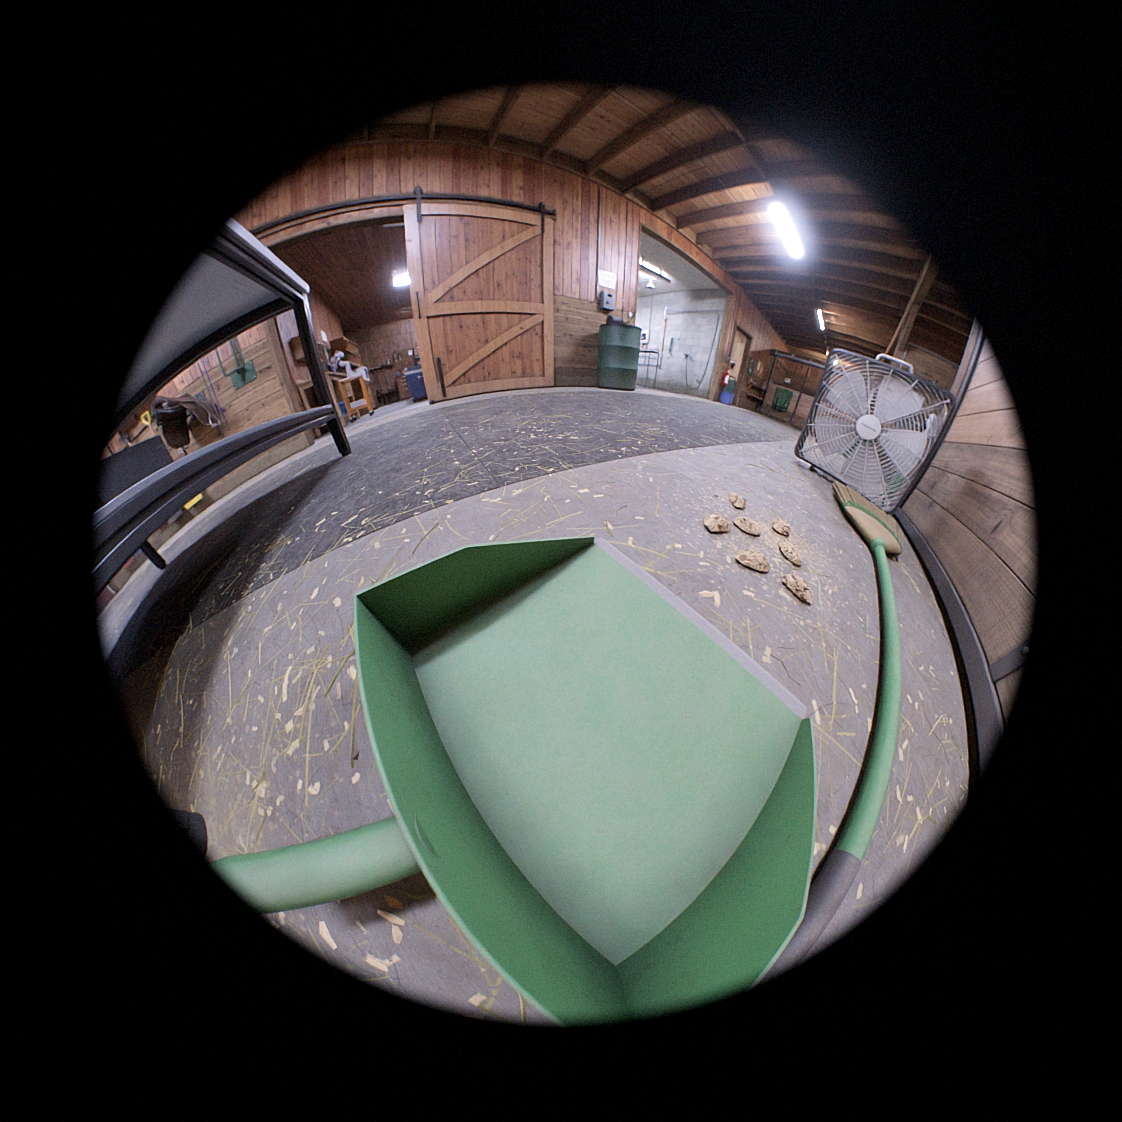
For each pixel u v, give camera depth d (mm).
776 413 5149
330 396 527
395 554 243
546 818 81
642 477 398
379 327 4064
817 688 117
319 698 111
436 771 80
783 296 2028
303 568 218
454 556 148
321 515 327
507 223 903
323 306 1626
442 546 254
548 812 83
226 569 198
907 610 142
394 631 145
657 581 217
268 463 1160
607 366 2325
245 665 101
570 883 50
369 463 540
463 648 161
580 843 69
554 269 1490
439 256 937
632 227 1233
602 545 254
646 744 113
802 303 1807
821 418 531
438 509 316
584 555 241
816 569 226
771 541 268
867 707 85
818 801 52
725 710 122
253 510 411
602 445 536
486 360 1937
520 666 154
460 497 341
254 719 71
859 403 352
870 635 136
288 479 608
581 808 85
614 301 1978
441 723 118
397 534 273
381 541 262
